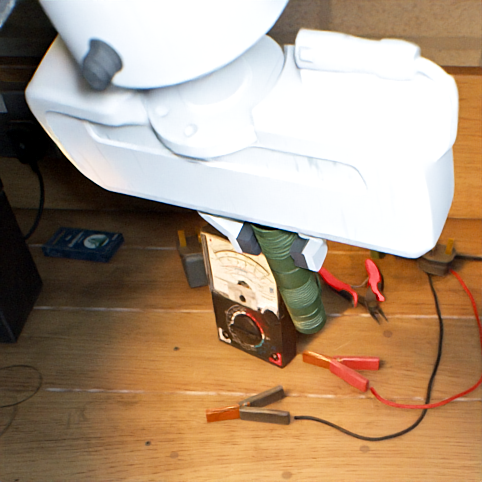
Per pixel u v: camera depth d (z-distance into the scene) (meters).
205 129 0.226
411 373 0.668
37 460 0.574
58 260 0.816
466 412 0.626
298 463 0.576
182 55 0.177
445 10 0.745
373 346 0.699
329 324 0.727
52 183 0.882
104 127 0.264
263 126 0.220
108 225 0.884
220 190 0.271
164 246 0.845
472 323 0.732
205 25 0.171
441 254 0.781
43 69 0.243
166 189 0.288
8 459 0.574
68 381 0.651
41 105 0.248
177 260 0.820
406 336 0.713
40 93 0.241
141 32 0.169
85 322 0.723
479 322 0.726
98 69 0.174
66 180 0.878
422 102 0.199
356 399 0.637
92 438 0.594
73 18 0.170
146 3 0.162
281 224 0.278
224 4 0.169
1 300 0.658
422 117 0.205
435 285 0.787
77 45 0.182
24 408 0.621
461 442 0.597
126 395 0.637
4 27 0.771
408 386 0.653
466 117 0.799
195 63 0.180
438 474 0.569
